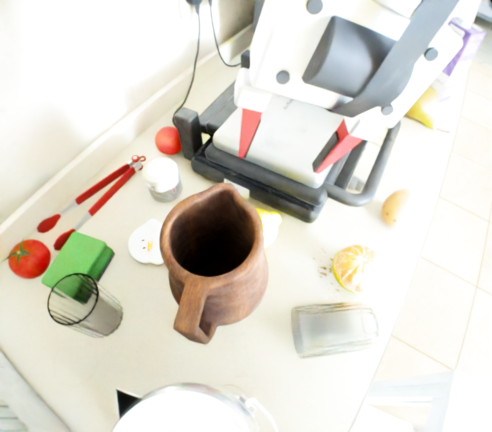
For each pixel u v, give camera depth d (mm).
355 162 501
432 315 1268
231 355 389
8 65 355
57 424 316
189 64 677
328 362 381
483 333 1208
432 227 1510
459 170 1720
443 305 1289
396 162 564
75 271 412
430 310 1280
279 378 373
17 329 407
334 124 455
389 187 532
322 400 357
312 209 449
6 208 457
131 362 385
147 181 479
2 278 451
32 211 476
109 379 374
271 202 477
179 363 385
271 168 432
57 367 380
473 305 1280
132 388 368
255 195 485
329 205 513
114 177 540
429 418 381
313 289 435
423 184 535
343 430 337
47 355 389
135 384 371
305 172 407
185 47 636
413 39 87
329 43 94
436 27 83
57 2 364
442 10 78
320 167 180
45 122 449
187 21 599
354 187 491
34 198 474
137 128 601
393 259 456
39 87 411
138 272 455
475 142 1855
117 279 449
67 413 350
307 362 382
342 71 100
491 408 340
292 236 482
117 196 534
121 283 445
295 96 123
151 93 622
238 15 734
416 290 1333
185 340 400
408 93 118
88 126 526
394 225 464
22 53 363
